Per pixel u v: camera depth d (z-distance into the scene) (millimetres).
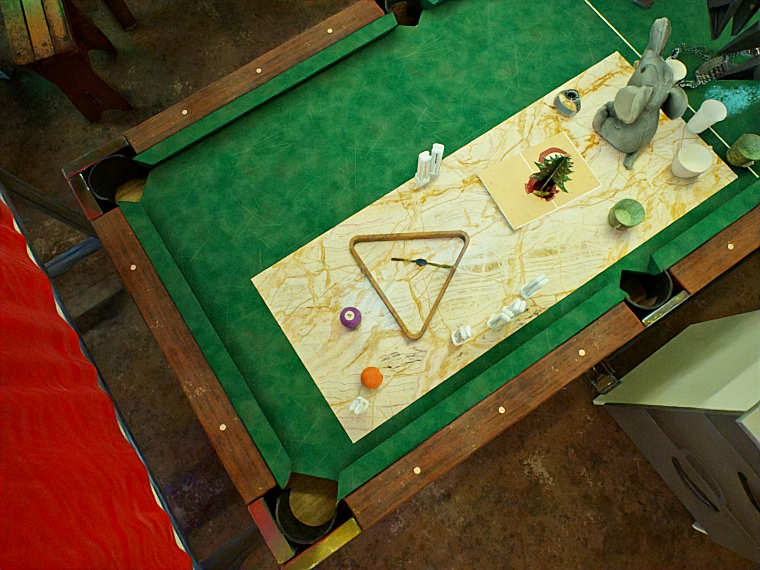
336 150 1272
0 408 761
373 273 1183
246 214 1231
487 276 1175
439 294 1133
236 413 1068
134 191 1358
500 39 1350
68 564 700
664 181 1229
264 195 1244
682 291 1115
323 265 1191
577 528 1716
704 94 1292
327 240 1207
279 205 1236
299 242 1209
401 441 1046
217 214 1233
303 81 1329
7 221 1153
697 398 1233
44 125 2182
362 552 1710
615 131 1194
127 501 917
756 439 987
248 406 1071
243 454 1044
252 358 1137
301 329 1151
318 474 1069
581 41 1343
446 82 1318
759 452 1043
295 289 1176
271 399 1112
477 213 1217
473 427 1048
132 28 2308
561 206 1216
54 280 1993
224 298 1176
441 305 1159
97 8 2342
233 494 1768
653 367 1704
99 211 1196
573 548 1700
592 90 1301
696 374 1384
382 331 1146
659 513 1722
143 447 1817
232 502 1761
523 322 1144
